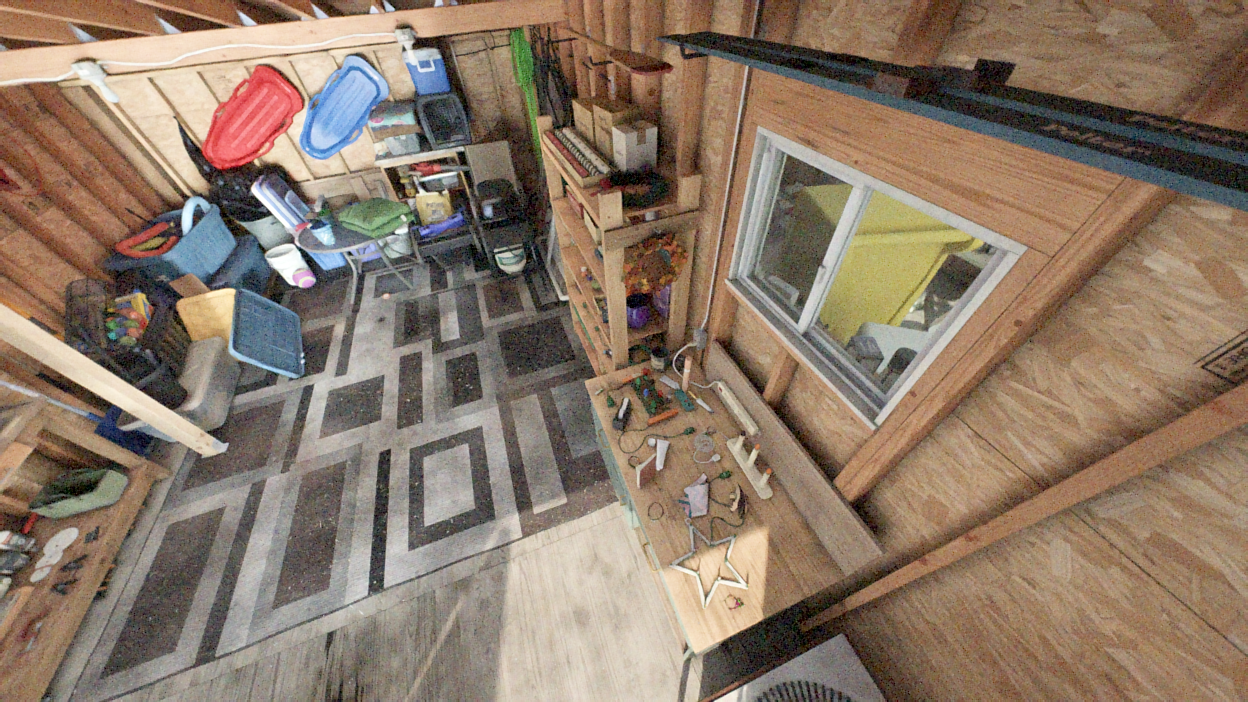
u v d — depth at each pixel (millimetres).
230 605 2163
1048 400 772
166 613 2154
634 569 2176
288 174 4507
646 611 2034
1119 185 550
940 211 778
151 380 2570
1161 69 540
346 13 3090
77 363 2156
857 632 1624
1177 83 531
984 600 1030
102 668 1994
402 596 2149
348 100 4172
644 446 1827
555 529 2354
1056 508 738
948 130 725
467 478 2618
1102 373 686
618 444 1842
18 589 2068
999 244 702
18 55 2084
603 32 2277
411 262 4599
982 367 794
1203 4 497
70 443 2749
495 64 4488
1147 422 652
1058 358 738
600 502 2451
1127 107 577
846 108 903
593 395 2057
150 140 3927
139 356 2724
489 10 2616
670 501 1637
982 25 703
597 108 1931
